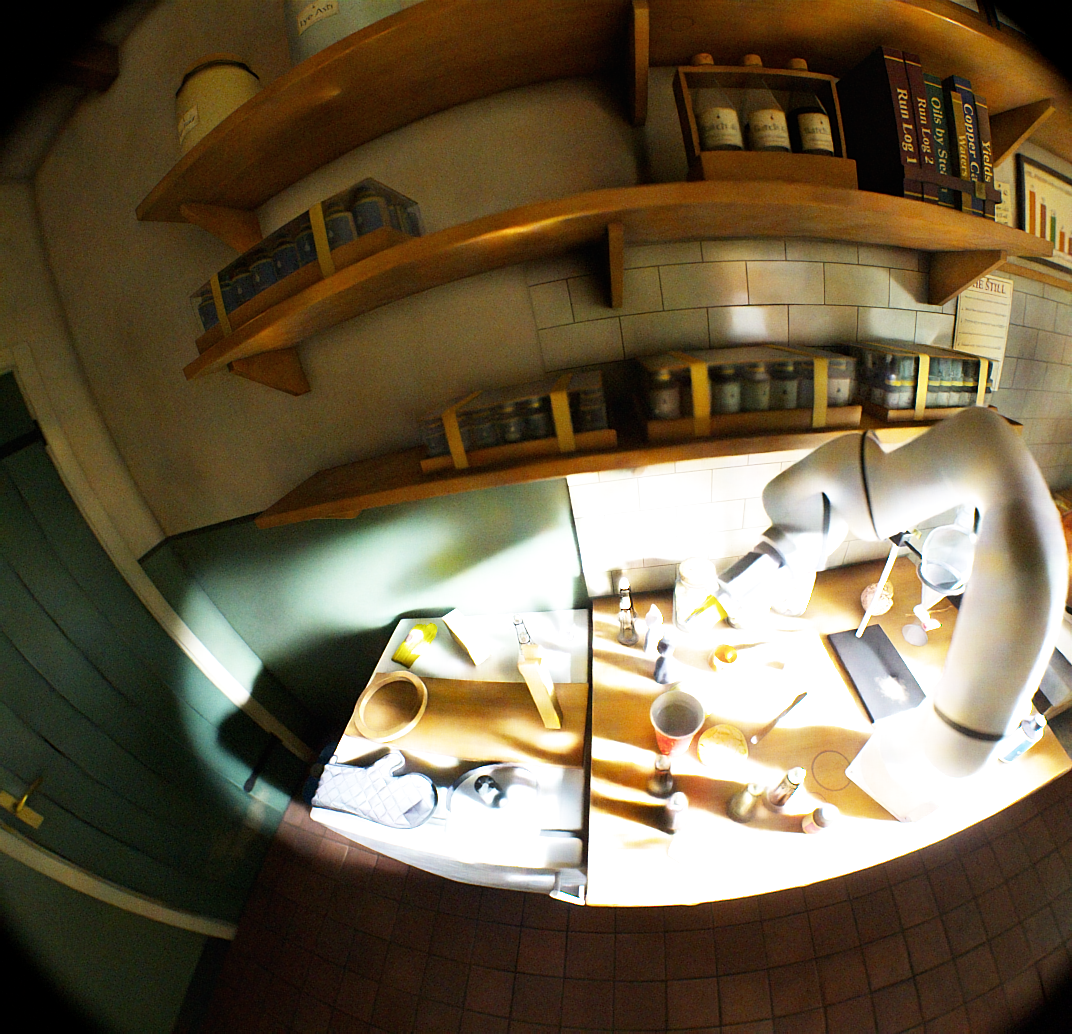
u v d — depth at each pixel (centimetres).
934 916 44.3
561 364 58.3
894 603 62.4
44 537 49.6
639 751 53.3
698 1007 50.2
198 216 31.6
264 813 107.2
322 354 59.6
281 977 57.0
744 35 19.8
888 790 32.6
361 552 86.5
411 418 66.4
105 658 64.6
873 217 25.5
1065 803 41.2
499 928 80.3
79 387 58.2
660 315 52.2
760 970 54.5
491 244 34.7
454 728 64.7
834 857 30.8
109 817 48.1
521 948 74.1
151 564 86.8
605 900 34.8
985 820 57.7
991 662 15.4
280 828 110.9
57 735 42.4
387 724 67.0
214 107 20.2
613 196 28.0
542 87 33.0
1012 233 18.1
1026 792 22.4
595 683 66.9
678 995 54.7
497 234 31.3
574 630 83.8
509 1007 57.6
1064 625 31.9
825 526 36.9
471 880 78.6
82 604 60.1
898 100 16.3
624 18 19.4
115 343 54.9
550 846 44.9
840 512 33.5
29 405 42.4
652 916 77.5
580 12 18.4
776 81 22.4
